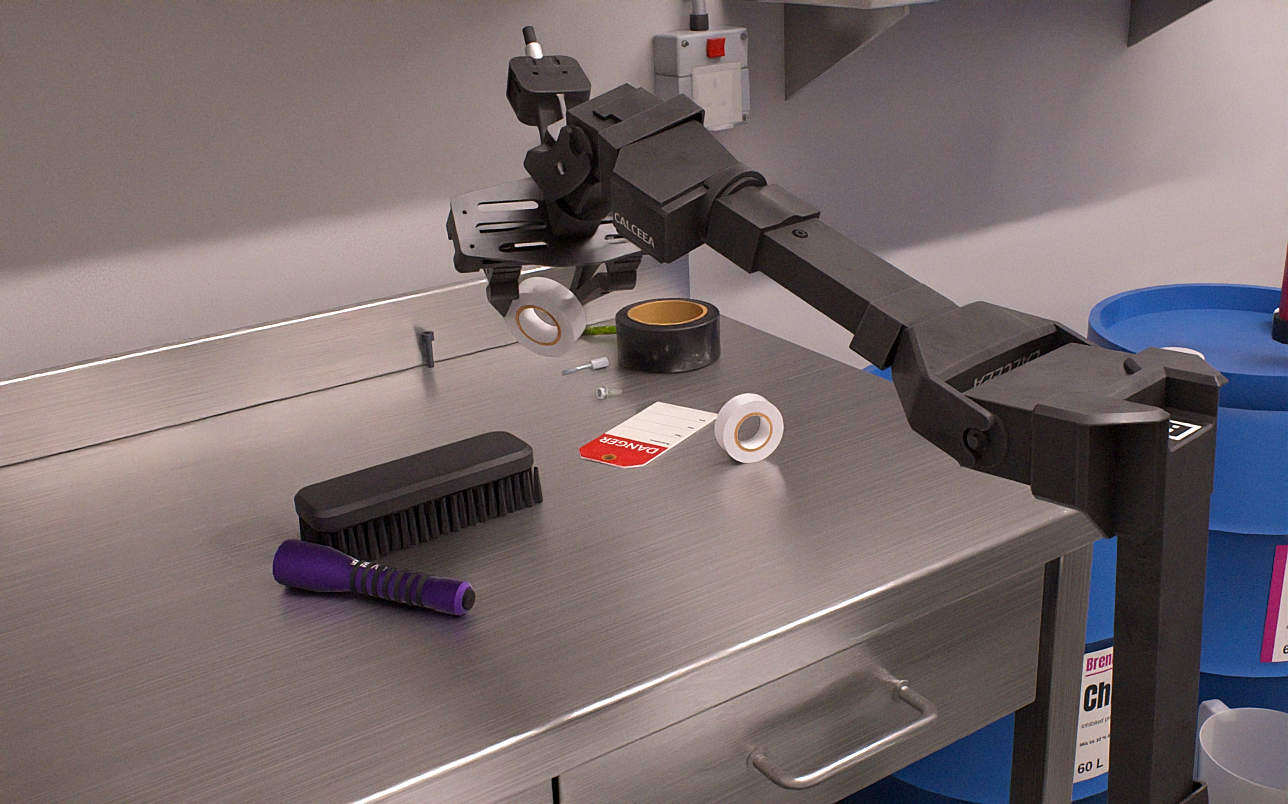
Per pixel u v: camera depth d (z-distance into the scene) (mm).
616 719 815
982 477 1080
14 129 1161
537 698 813
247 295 1318
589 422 1229
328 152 1324
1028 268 1963
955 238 1859
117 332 1258
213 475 1154
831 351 1786
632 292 1521
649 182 678
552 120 833
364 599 938
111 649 890
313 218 1334
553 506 1065
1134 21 1927
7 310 1199
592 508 1059
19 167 1172
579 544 1002
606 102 739
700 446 1165
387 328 1362
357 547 995
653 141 705
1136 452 526
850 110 1687
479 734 781
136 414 1244
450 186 1408
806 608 899
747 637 868
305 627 905
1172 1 1867
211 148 1259
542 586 944
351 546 980
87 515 1089
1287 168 2265
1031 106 1870
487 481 1034
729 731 913
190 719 809
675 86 1479
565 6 1424
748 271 665
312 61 1290
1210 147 2128
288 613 924
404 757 763
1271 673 1736
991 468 557
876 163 1737
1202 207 2161
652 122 713
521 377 1351
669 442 1172
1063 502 529
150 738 792
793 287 648
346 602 935
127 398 1235
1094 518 531
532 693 818
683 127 714
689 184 676
